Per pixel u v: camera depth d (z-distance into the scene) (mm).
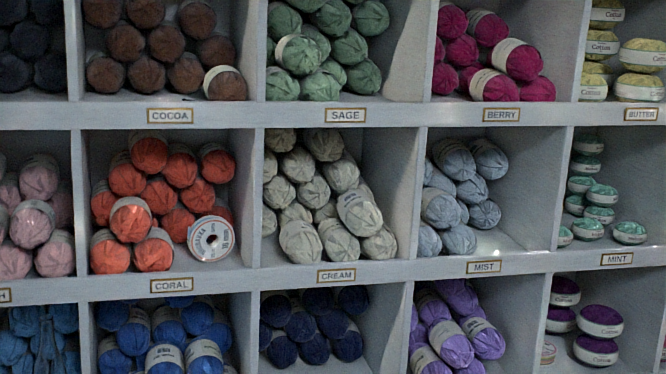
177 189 1668
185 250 1615
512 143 1773
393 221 1631
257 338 1512
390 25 1616
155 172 1548
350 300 1758
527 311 1728
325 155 1640
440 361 1728
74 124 1303
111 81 1488
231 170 1603
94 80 1482
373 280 1539
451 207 1578
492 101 1543
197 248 1542
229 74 1406
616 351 1849
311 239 1536
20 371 1618
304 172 1631
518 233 1758
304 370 1793
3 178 1522
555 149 1598
